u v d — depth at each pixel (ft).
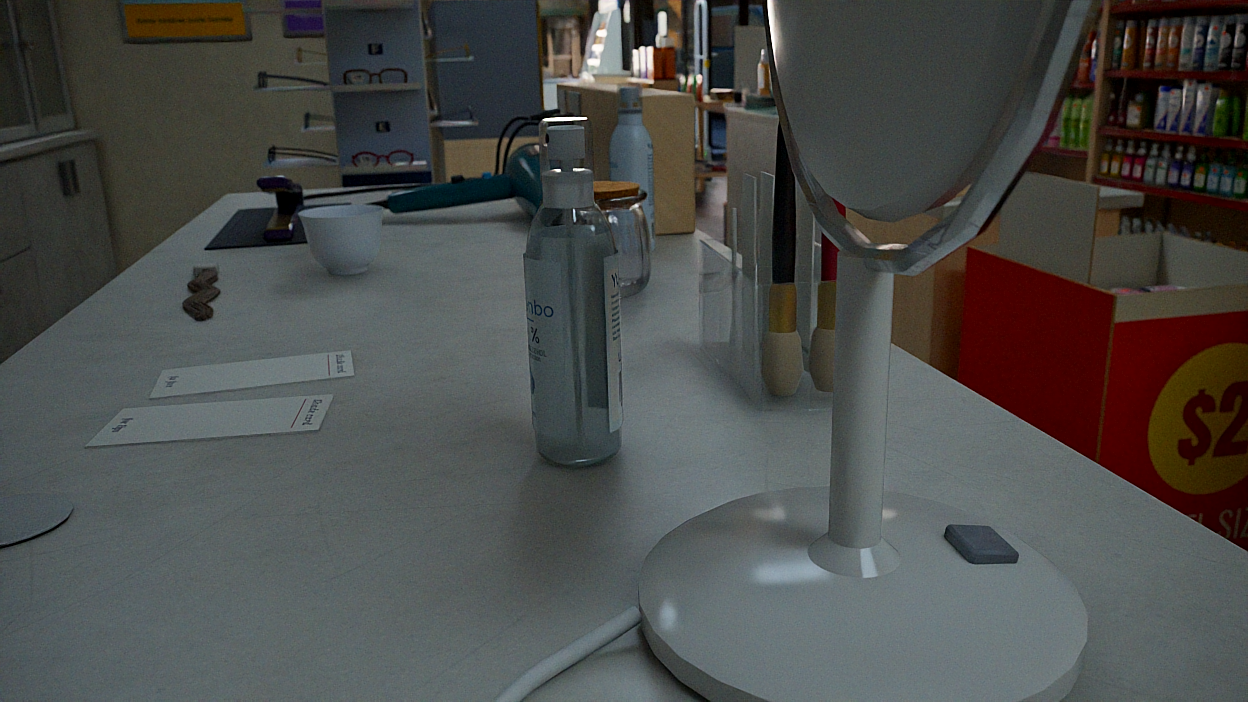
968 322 7.364
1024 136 0.706
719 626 1.030
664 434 1.723
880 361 1.052
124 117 13.790
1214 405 6.111
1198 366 6.007
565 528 1.391
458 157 12.173
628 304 2.620
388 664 1.090
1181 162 15.048
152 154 13.990
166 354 2.283
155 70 13.713
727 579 1.113
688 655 1.018
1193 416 6.100
